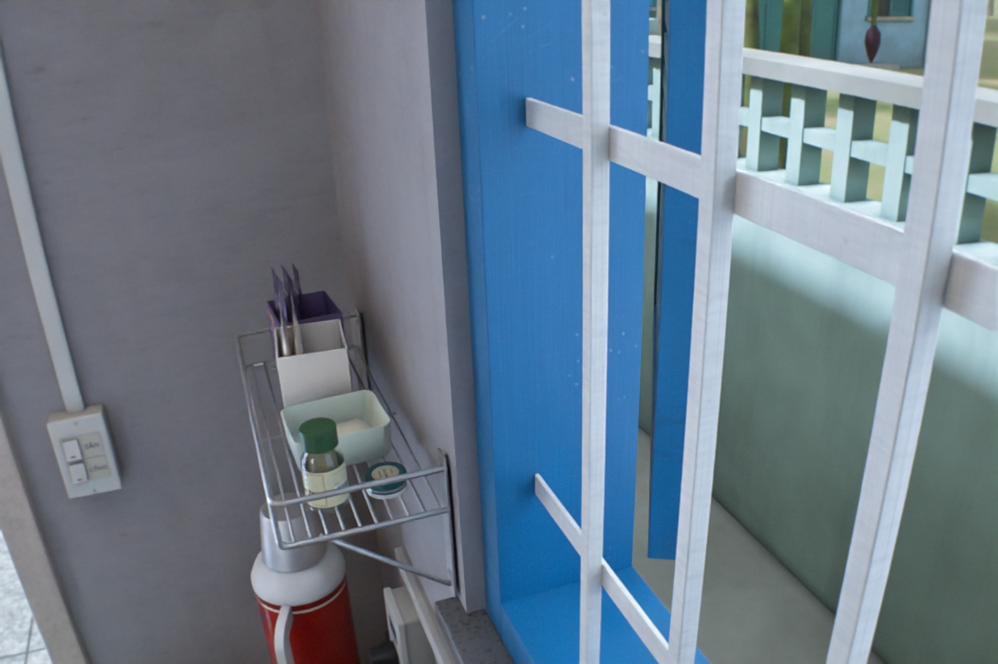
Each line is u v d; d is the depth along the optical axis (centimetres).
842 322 231.8
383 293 92.0
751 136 258.6
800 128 236.1
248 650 135.9
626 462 74.7
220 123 103.7
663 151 42.5
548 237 63.5
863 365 226.6
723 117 35.6
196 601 128.9
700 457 42.8
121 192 102.6
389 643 106.1
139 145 101.3
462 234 65.9
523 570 75.4
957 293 26.5
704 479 43.5
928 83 24.5
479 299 65.3
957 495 200.9
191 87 100.8
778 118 250.3
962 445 196.9
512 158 60.0
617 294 67.5
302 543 73.5
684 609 46.9
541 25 57.0
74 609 122.1
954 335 193.9
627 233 65.7
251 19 100.2
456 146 62.9
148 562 123.5
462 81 59.7
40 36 92.6
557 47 58.0
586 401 55.0
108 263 105.4
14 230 99.7
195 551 125.5
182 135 102.7
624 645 70.5
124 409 113.4
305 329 96.0
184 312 111.3
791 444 264.6
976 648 201.0
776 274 256.8
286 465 125.3
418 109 64.7
